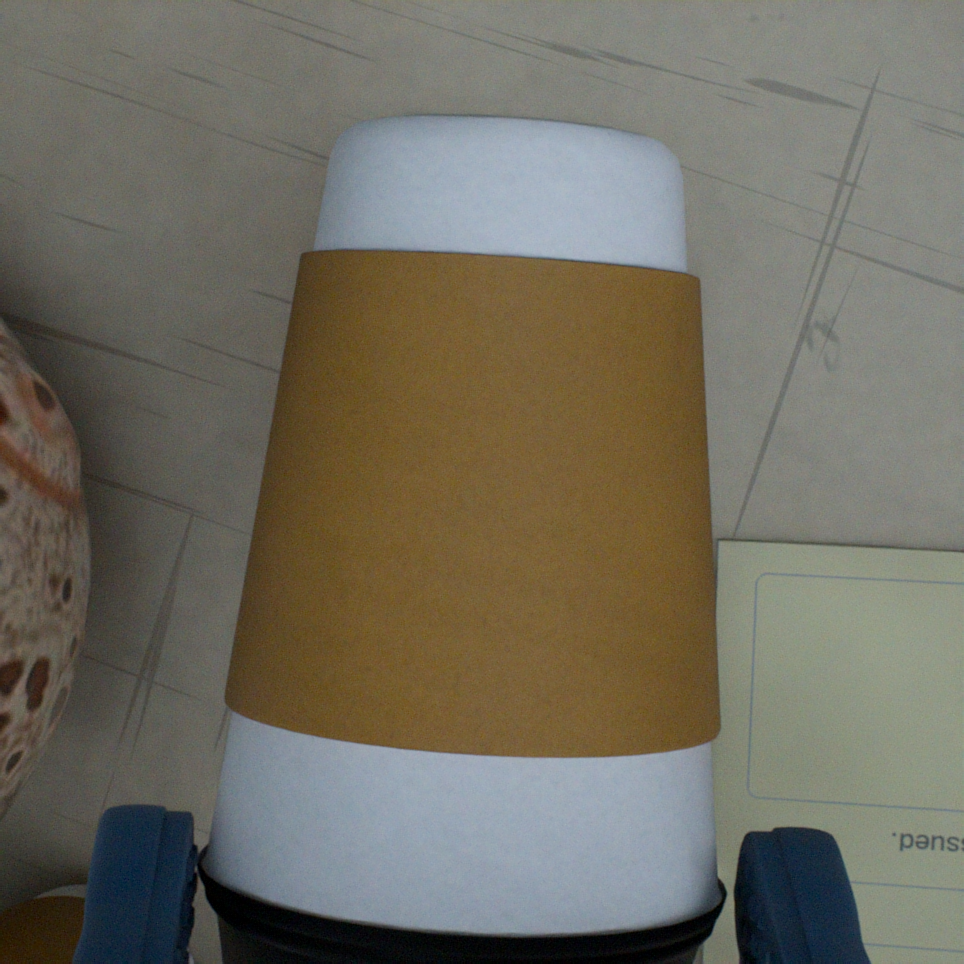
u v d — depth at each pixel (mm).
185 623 430
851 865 417
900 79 388
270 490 265
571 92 397
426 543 248
